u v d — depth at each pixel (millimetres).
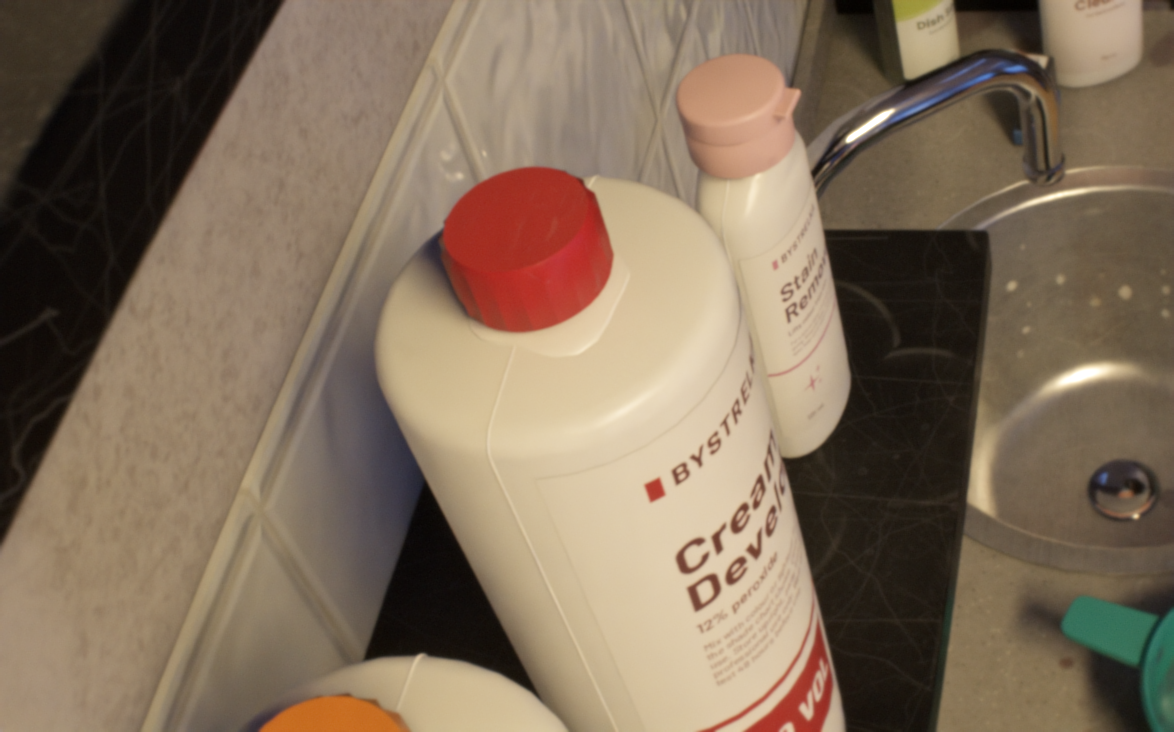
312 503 544
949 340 609
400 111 610
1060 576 930
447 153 641
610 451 348
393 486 602
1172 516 1102
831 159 810
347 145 572
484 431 349
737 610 405
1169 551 919
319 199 554
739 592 401
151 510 462
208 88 175
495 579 397
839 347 582
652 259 367
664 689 415
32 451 148
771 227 512
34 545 411
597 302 358
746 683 426
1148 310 1157
